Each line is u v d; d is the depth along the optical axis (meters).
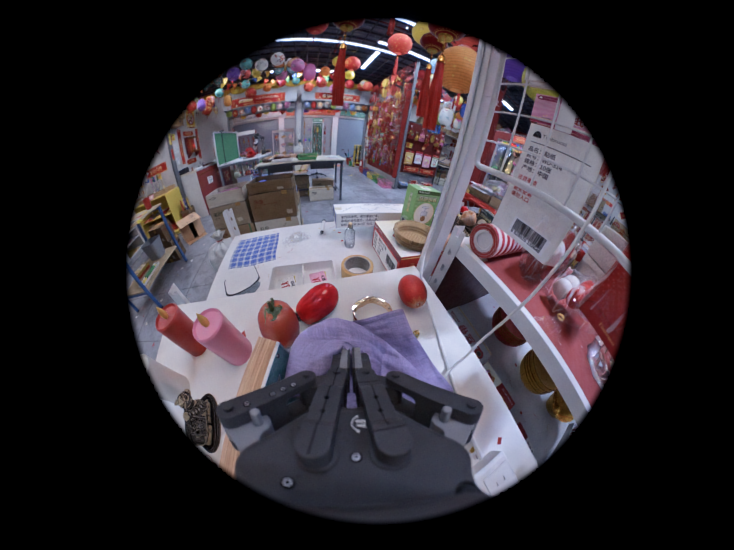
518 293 0.244
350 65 1.809
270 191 1.133
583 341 0.165
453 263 0.441
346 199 2.934
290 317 0.180
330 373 0.087
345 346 0.127
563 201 0.115
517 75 0.399
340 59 0.375
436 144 3.551
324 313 0.227
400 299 0.307
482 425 0.148
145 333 0.534
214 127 2.598
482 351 0.449
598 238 0.075
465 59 0.481
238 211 1.101
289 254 0.563
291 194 1.230
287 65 1.557
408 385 0.079
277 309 0.174
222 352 0.135
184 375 0.120
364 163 5.427
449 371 0.203
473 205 2.165
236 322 0.213
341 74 0.435
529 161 0.139
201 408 0.090
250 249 0.552
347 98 3.630
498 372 0.489
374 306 0.287
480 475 0.081
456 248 0.341
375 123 3.671
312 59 2.397
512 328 0.592
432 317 0.277
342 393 0.069
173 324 0.109
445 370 0.214
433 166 4.039
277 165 2.016
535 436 0.268
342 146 8.095
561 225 0.125
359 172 5.155
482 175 4.025
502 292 0.249
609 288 0.074
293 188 1.222
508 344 0.515
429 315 0.287
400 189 4.001
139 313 0.596
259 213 1.206
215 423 0.095
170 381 0.082
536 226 0.158
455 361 0.225
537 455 0.207
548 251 0.149
